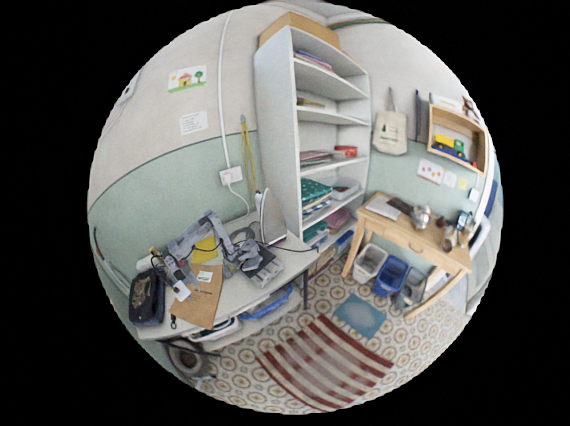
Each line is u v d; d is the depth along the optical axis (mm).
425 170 640
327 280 1189
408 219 673
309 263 506
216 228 309
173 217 539
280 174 661
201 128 484
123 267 281
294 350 613
